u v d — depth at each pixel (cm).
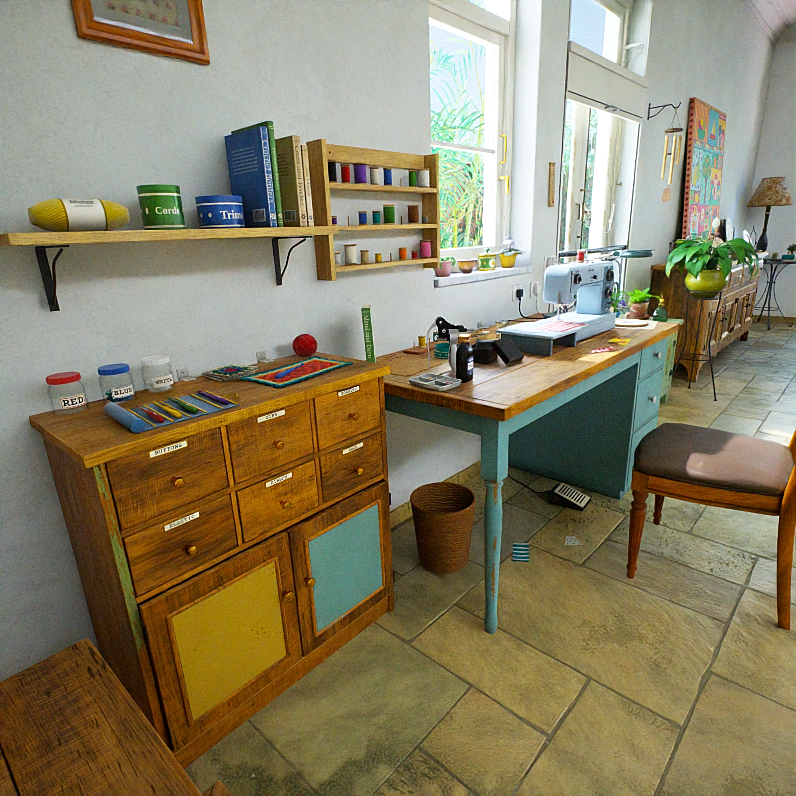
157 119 125.8
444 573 190.1
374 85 172.5
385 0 169.4
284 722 134.6
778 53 567.1
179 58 126.3
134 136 122.8
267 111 146.3
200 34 127.8
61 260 116.6
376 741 128.5
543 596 176.7
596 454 237.6
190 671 116.1
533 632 161.1
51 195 113.0
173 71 126.5
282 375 136.6
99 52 114.7
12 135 106.4
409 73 182.9
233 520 119.6
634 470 171.7
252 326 155.3
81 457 92.8
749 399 361.9
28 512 120.9
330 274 164.7
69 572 130.0
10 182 107.5
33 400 117.6
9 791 66.0
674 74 366.5
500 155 257.4
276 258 154.1
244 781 120.4
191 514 111.2
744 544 200.6
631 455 230.2
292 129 153.1
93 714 76.2
